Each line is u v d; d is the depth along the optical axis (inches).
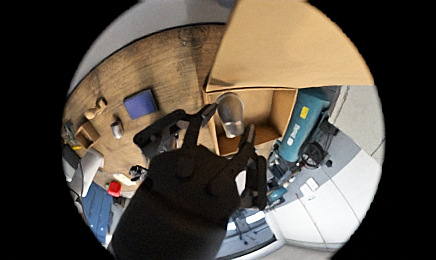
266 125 16.05
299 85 6.38
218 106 4.93
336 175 32.86
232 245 176.30
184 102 10.26
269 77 4.34
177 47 6.14
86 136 5.92
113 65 4.17
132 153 11.81
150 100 8.20
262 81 5.29
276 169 101.72
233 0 2.16
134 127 9.65
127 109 7.54
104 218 29.04
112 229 34.06
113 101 6.46
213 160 3.05
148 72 6.67
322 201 41.07
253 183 3.39
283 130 12.72
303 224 56.01
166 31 4.56
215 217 2.07
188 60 7.41
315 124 35.54
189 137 2.90
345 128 8.19
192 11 3.08
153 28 3.66
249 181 3.69
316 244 29.21
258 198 2.80
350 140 23.69
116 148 10.04
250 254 76.26
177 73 7.94
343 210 20.83
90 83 3.35
